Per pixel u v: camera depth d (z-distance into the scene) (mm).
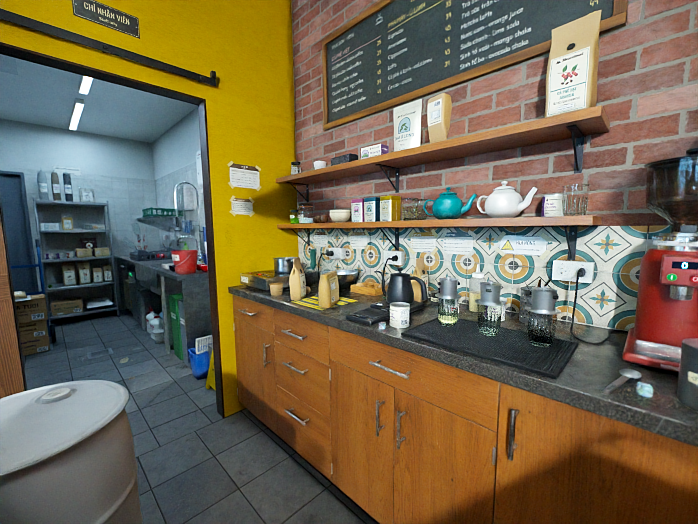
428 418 1003
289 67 2227
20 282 4167
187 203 3871
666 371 773
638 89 997
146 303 3995
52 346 3370
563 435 735
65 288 4102
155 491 1494
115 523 894
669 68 946
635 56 996
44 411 918
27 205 4105
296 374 1538
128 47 1562
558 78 1017
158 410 2164
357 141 1874
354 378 1238
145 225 5070
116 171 4747
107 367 2852
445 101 1301
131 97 3313
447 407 950
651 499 633
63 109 3621
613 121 1047
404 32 1571
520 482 815
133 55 1547
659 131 973
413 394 1037
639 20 983
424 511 1048
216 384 2098
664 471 615
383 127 1728
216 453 1743
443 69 1443
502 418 834
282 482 1539
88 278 4324
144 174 5007
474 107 1366
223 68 1900
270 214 2207
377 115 1750
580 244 1136
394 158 1429
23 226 4148
